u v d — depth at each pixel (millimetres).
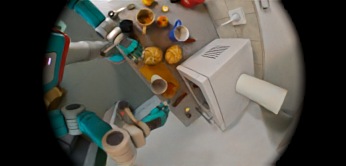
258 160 283
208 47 513
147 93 1498
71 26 733
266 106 248
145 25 346
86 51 311
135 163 664
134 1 353
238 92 394
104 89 1222
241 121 543
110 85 1243
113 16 314
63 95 926
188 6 429
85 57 321
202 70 362
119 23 334
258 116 480
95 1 275
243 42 348
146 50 428
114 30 236
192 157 531
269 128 369
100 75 1142
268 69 378
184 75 469
